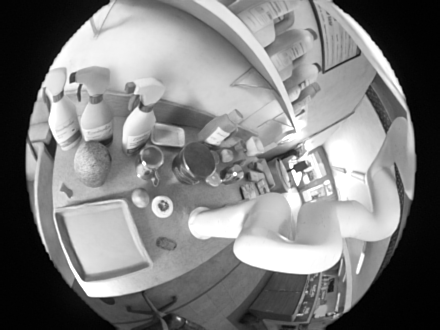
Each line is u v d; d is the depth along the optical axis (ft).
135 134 0.736
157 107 1.165
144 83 0.432
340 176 11.826
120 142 0.924
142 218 0.835
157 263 0.695
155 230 0.870
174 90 1.106
